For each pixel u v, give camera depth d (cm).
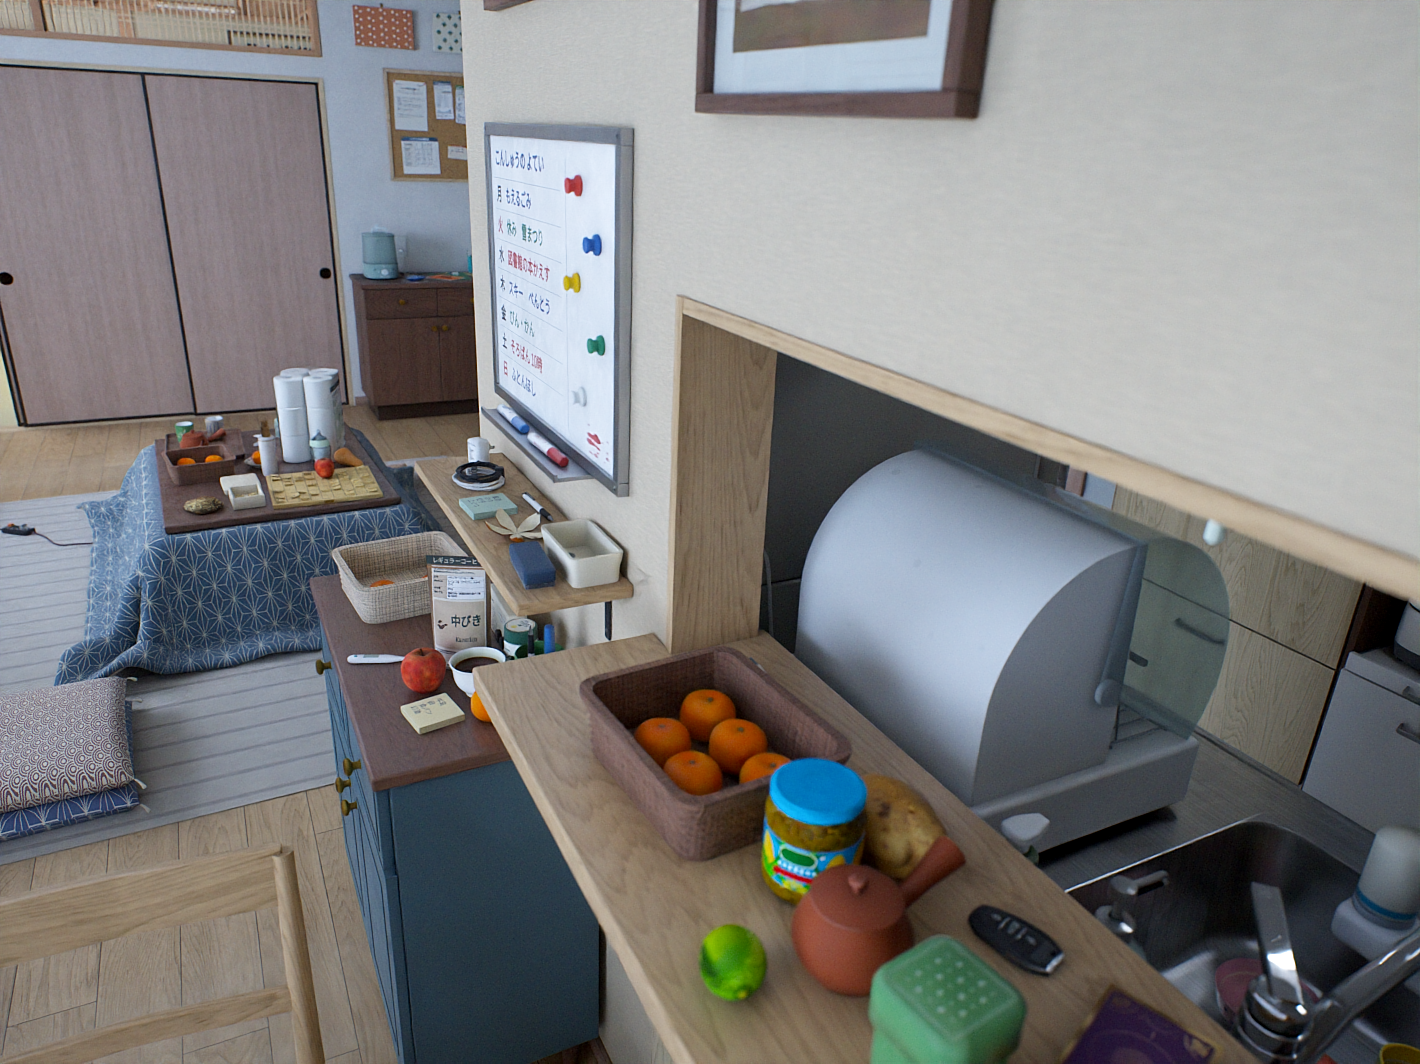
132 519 352.0
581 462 146.7
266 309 572.5
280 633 327.9
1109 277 60.1
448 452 533.8
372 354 563.2
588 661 126.6
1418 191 44.5
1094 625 110.9
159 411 569.1
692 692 111.6
